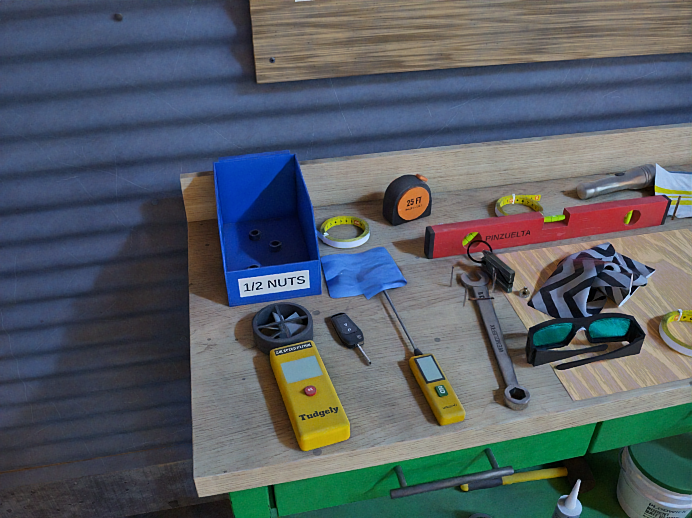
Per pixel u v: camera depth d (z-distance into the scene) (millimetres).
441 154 1156
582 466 1482
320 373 787
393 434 747
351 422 762
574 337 877
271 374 827
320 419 729
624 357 844
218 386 811
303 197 1009
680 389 802
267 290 934
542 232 1053
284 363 802
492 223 1022
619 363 835
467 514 1448
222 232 981
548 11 1105
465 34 1099
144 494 1594
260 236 1076
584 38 1150
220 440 742
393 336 884
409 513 1453
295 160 1056
